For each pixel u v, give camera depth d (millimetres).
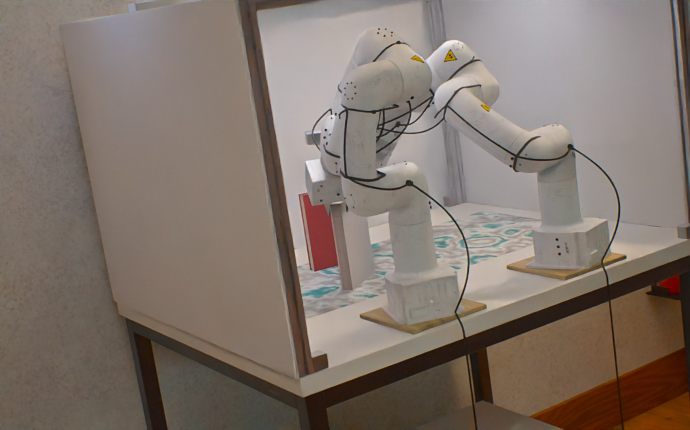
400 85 1906
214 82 1836
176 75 1958
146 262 2303
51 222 2524
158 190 2154
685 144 2322
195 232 2049
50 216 2521
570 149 2185
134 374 2671
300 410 1887
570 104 2614
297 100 2755
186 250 2105
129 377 2665
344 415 3030
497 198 2925
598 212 2619
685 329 2409
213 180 1929
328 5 2778
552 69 2638
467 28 2867
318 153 2802
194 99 1917
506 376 3354
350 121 1900
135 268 2367
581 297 2188
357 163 1918
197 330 2152
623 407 3634
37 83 2478
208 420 2795
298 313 1828
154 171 2149
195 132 1946
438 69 2313
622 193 2539
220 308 2033
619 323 3615
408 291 1993
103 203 2444
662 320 3732
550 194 2217
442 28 2940
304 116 2770
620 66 2455
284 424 2923
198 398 2774
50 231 2524
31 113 2477
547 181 2213
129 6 2079
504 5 2728
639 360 3685
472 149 2966
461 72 2289
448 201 3010
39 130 2490
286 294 1810
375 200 1947
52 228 2526
